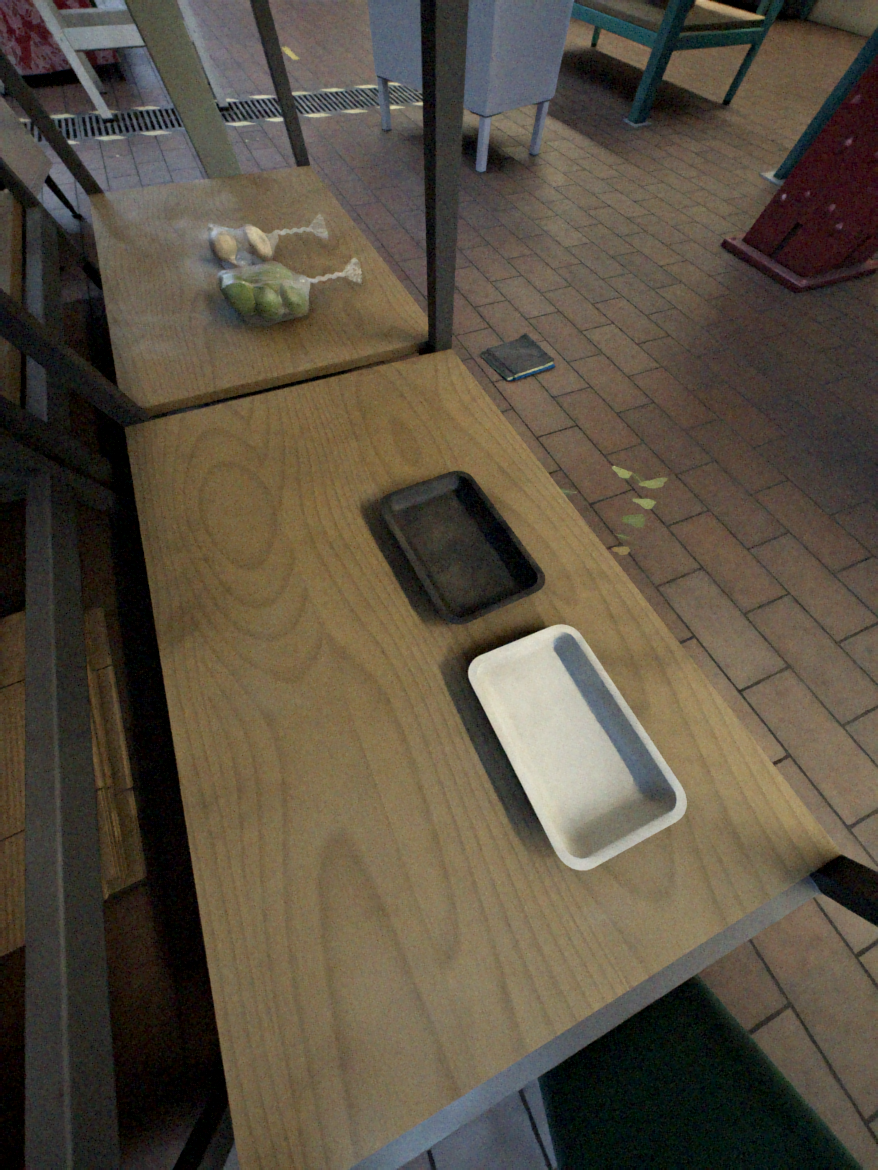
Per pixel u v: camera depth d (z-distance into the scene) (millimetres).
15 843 358
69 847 276
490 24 913
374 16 1095
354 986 228
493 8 889
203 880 249
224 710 296
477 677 289
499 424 442
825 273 923
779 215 899
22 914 335
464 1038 219
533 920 243
